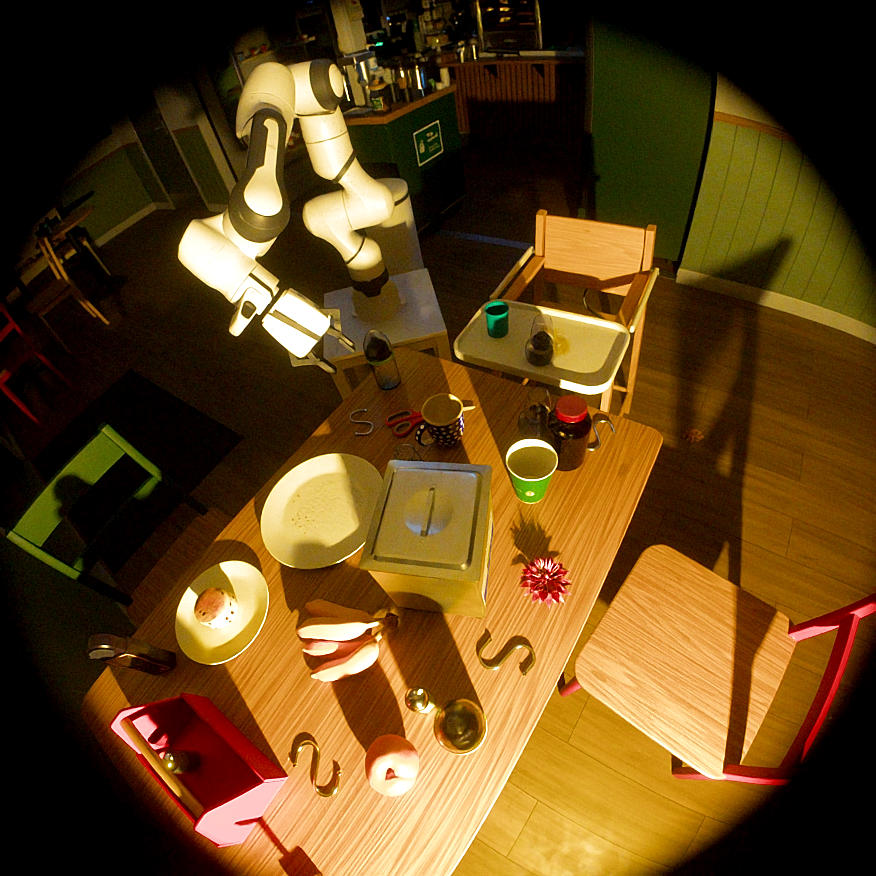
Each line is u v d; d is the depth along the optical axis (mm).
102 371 2736
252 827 533
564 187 3274
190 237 637
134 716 529
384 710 621
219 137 3598
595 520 754
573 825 1013
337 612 693
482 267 2684
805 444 1578
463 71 3685
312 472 907
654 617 903
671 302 2215
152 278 3536
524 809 1057
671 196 2099
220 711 645
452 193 3039
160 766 469
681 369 1916
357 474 886
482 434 911
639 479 789
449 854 495
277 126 652
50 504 889
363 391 1051
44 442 2384
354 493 861
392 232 2062
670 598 921
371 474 873
